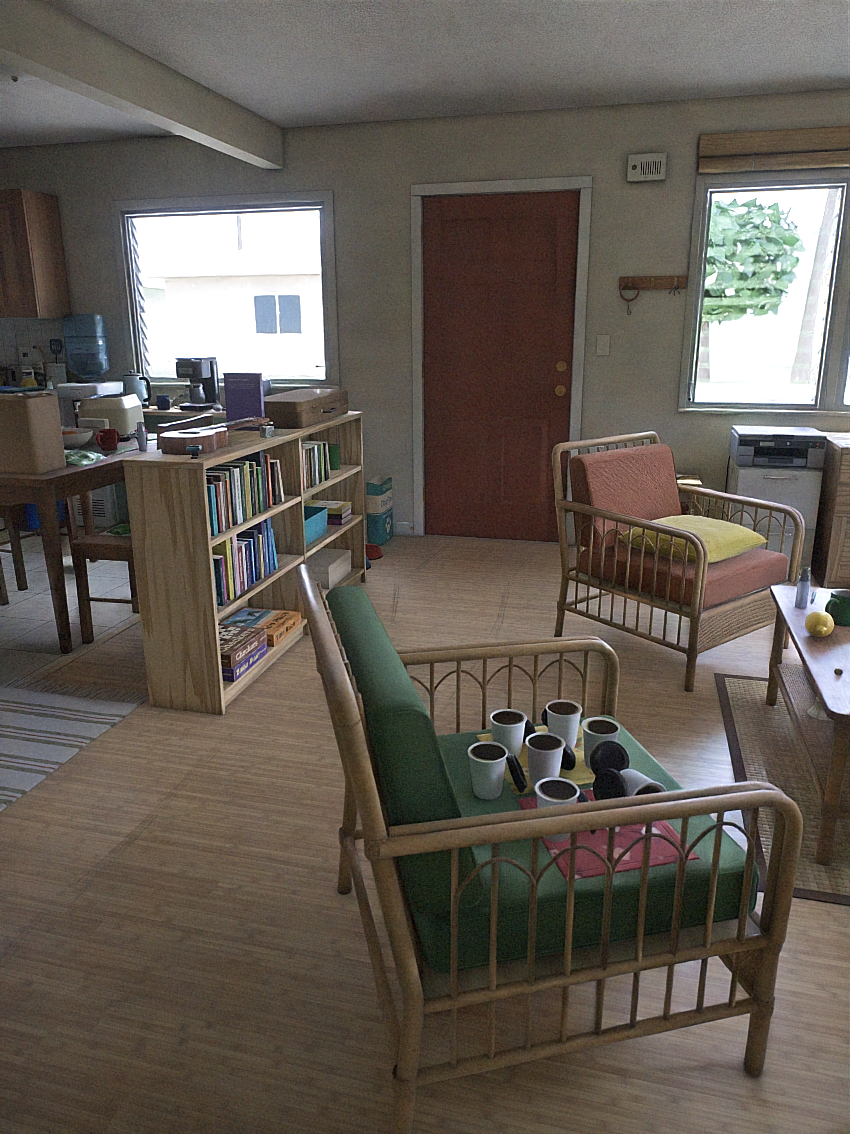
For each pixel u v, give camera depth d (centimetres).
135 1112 141.2
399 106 430.6
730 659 329.1
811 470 407.6
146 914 188.6
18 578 417.4
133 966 173.3
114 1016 160.8
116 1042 155.0
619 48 341.2
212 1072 148.7
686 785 239.8
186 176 498.3
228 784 241.7
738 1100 142.8
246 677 305.5
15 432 321.3
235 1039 155.5
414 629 363.2
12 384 550.4
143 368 542.5
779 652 282.1
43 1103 142.9
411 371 495.4
